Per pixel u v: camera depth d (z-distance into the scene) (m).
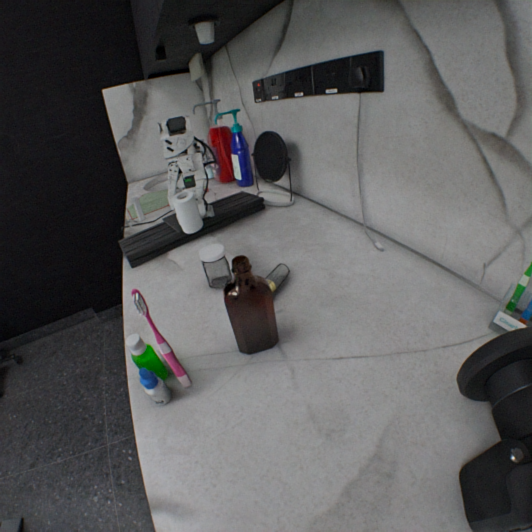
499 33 0.227
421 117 0.404
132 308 0.478
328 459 0.232
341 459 0.229
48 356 1.505
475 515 0.132
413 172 0.470
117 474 0.885
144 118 1.372
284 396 0.305
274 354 0.364
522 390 0.170
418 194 0.479
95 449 0.979
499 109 0.280
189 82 1.396
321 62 0.549
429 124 0.396
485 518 0.120
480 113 0.308
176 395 0.315
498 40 0.233
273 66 0.738
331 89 0.562
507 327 0.310
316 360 0.347
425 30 0.317
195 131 1.562
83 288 1.623
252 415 0.286
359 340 0.366
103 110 1.238
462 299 0.398
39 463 0.866
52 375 1.363
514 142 0.280
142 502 0.790
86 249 1.533
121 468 0.912
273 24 0.643
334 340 0.372
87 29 0.978
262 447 0.251
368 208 0.626
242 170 1.012
